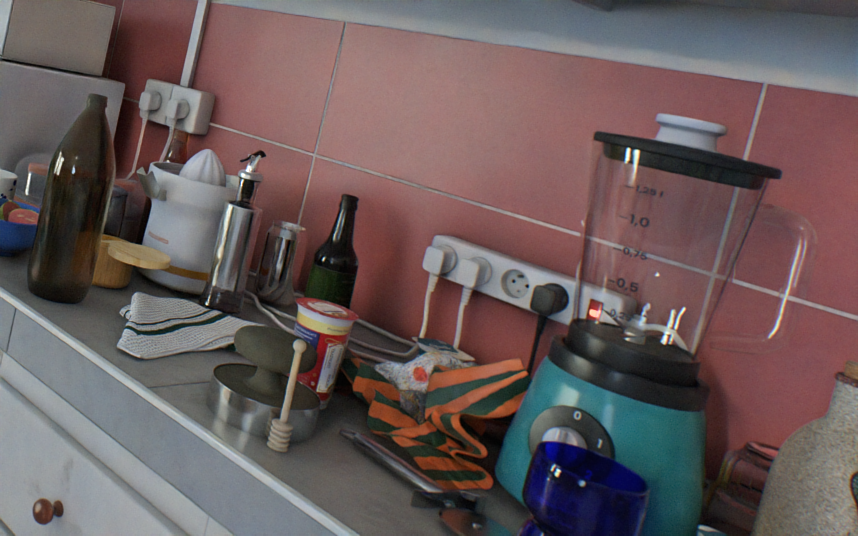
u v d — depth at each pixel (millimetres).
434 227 1362
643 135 1152
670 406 810
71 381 1068
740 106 1073
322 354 1011
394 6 1477
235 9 1745
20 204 1474
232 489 858
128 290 1340
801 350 1000
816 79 1027
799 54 1043
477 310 1294
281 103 1626
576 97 1223
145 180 1347
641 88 1161
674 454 805
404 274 1392
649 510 800
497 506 869
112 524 1072
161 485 1045
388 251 1419
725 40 1103
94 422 1027
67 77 1784
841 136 995
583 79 1219
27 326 1151
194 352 1126
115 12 2037
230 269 1290
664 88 1140
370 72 1486
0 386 1291
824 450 793
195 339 1152
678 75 1129
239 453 863
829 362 980
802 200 1016
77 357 1065
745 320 1043
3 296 1201
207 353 1133
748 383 1034
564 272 1207
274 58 1652
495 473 913
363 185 1469
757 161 1053
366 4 1520
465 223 1325
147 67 1927
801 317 1003
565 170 1222
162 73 1887
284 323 1342
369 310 1432
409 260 1388
